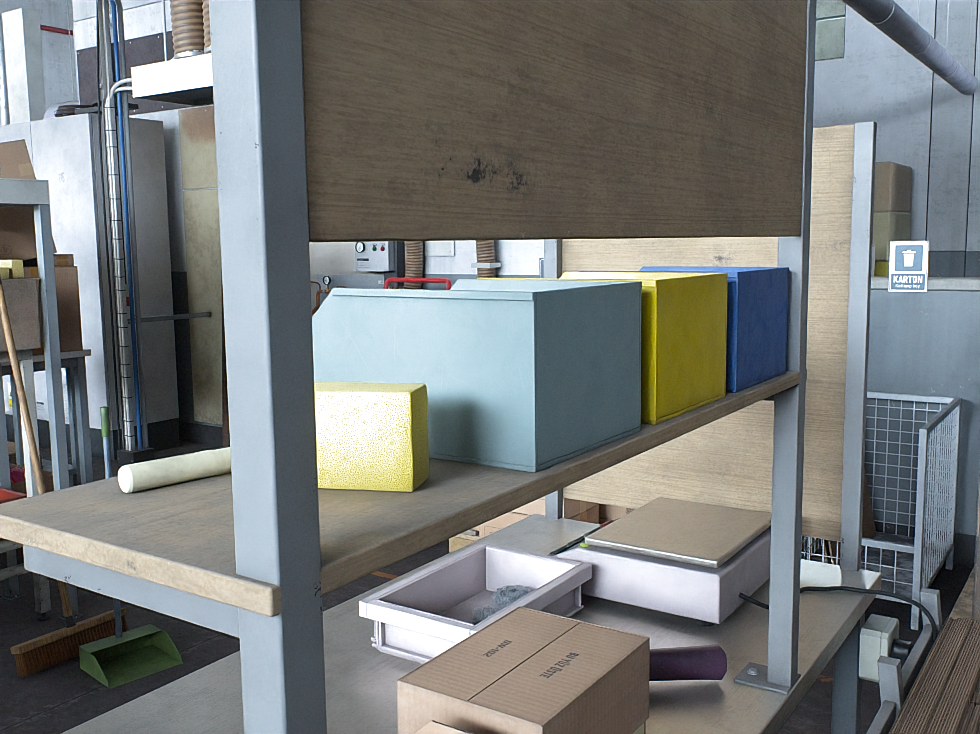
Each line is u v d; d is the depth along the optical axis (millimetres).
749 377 1023
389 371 726
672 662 1195
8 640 3391
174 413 6579
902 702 1268
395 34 501
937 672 1350
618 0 706
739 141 933
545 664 968
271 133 431
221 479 656
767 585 1552
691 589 1383
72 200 6104
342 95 471
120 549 511
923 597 1513
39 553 585
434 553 4275
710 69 861
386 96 498
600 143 696
